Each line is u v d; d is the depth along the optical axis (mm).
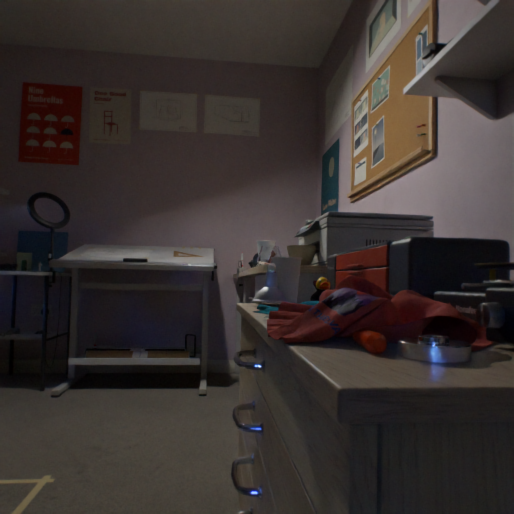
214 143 3193
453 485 265
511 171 1131
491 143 1216
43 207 3041
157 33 2887
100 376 2920
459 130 1377
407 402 251
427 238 731
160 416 2086
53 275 2549
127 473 1464
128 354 2582
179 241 3138
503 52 1055
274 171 3236
